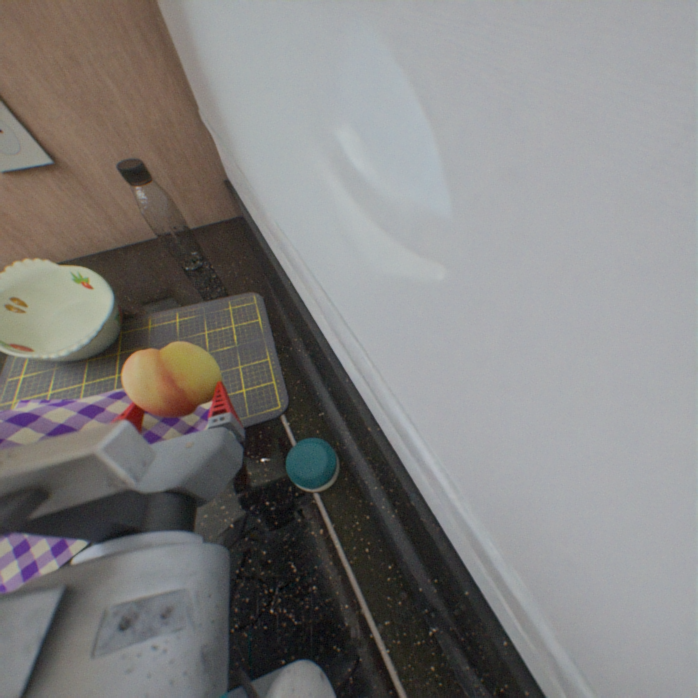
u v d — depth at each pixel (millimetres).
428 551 268
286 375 381
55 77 347
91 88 366
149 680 91
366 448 330
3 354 396
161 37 360
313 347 384
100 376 374
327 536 283
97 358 389
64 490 93
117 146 420
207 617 119
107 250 519
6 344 348
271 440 334
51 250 483
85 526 116
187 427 327
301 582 263
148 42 358
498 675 226
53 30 322
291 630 245
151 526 140
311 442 277
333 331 276
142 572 109
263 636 243
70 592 97
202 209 541
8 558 270
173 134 438
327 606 254
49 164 402
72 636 89
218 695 109
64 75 349
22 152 378
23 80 338
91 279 417
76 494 96
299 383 375
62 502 96
